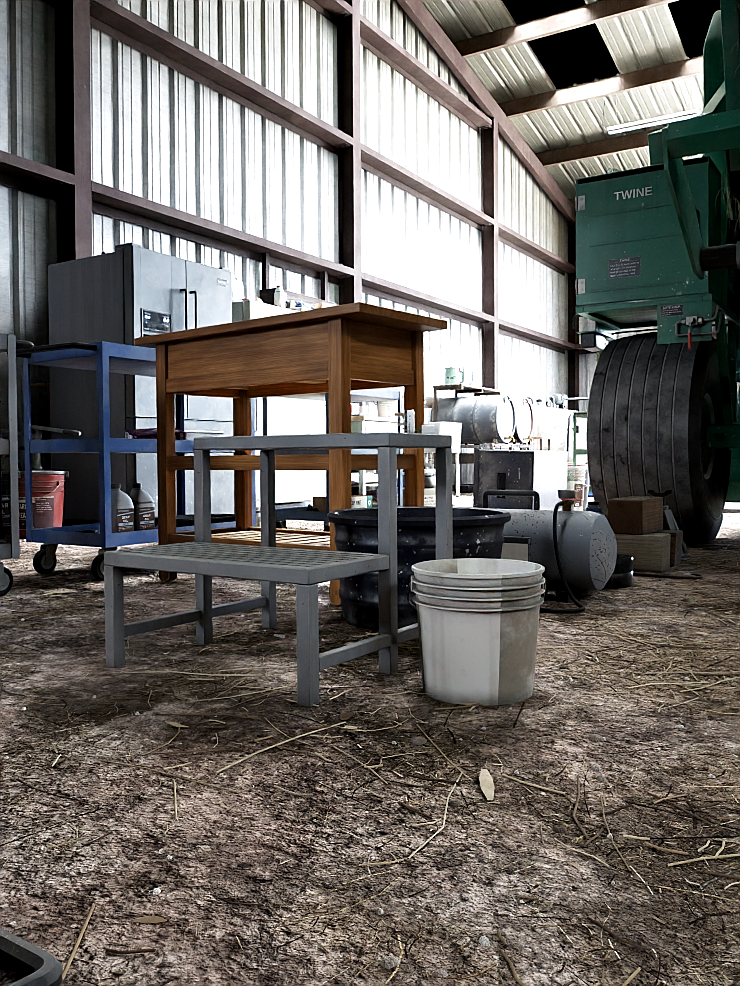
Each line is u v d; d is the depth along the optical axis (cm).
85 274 547.6
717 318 407.7
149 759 127.1
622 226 401.5
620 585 291.5
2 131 577.2
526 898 86.0
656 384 408.9
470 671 153.6
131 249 524.8
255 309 636.0
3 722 145.3
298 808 108.9
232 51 774.2
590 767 122.6
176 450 343.0
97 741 135.4
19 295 590.8
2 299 579.6
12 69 585.0
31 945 74.0
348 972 73.7
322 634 218.0
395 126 1023.8
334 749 131.2
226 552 180.0
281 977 73.0
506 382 1317.9
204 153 745.0
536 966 74.3
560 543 261.3
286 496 671.0
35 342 603.0
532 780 117.9
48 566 337.0
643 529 336.9
